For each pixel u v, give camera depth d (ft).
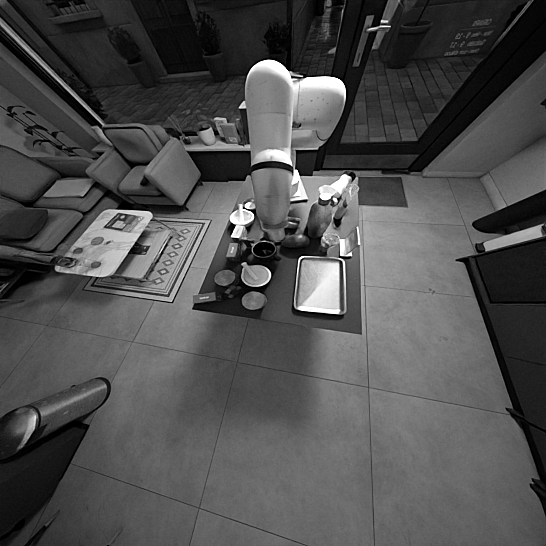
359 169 5.983
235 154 5.175
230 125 4.487
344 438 2.926
